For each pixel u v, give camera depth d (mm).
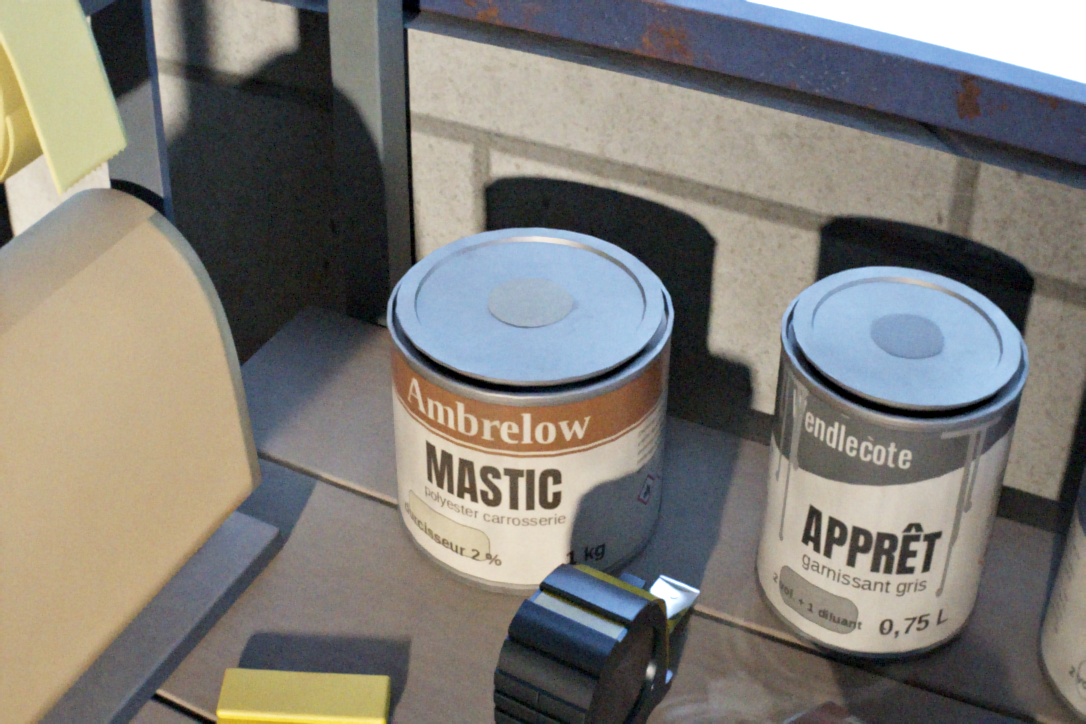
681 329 770
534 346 618
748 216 720
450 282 657
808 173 694
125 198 574
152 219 570
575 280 659
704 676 613
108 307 537
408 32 758
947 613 611
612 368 614
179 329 561
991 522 605
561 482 620
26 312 516
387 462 723
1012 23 655
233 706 585
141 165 581
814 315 601
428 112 776
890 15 682
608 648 529
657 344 632
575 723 529
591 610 547
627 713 571
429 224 812
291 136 827
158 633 609
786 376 590
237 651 620
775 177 703
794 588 620
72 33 453
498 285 654
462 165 783
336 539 678
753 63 701
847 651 616
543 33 746
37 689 507
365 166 770
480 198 788
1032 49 656
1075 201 636
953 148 659
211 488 589
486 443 610
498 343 620
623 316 637
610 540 649
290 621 636
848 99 687
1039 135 650
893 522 576
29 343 509
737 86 704
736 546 677
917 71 664
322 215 844
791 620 628
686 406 792
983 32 664
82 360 521
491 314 637
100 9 551
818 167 690
